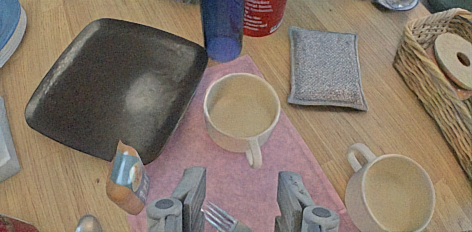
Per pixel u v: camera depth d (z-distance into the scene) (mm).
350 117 400
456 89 387
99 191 335
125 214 325
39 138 360
